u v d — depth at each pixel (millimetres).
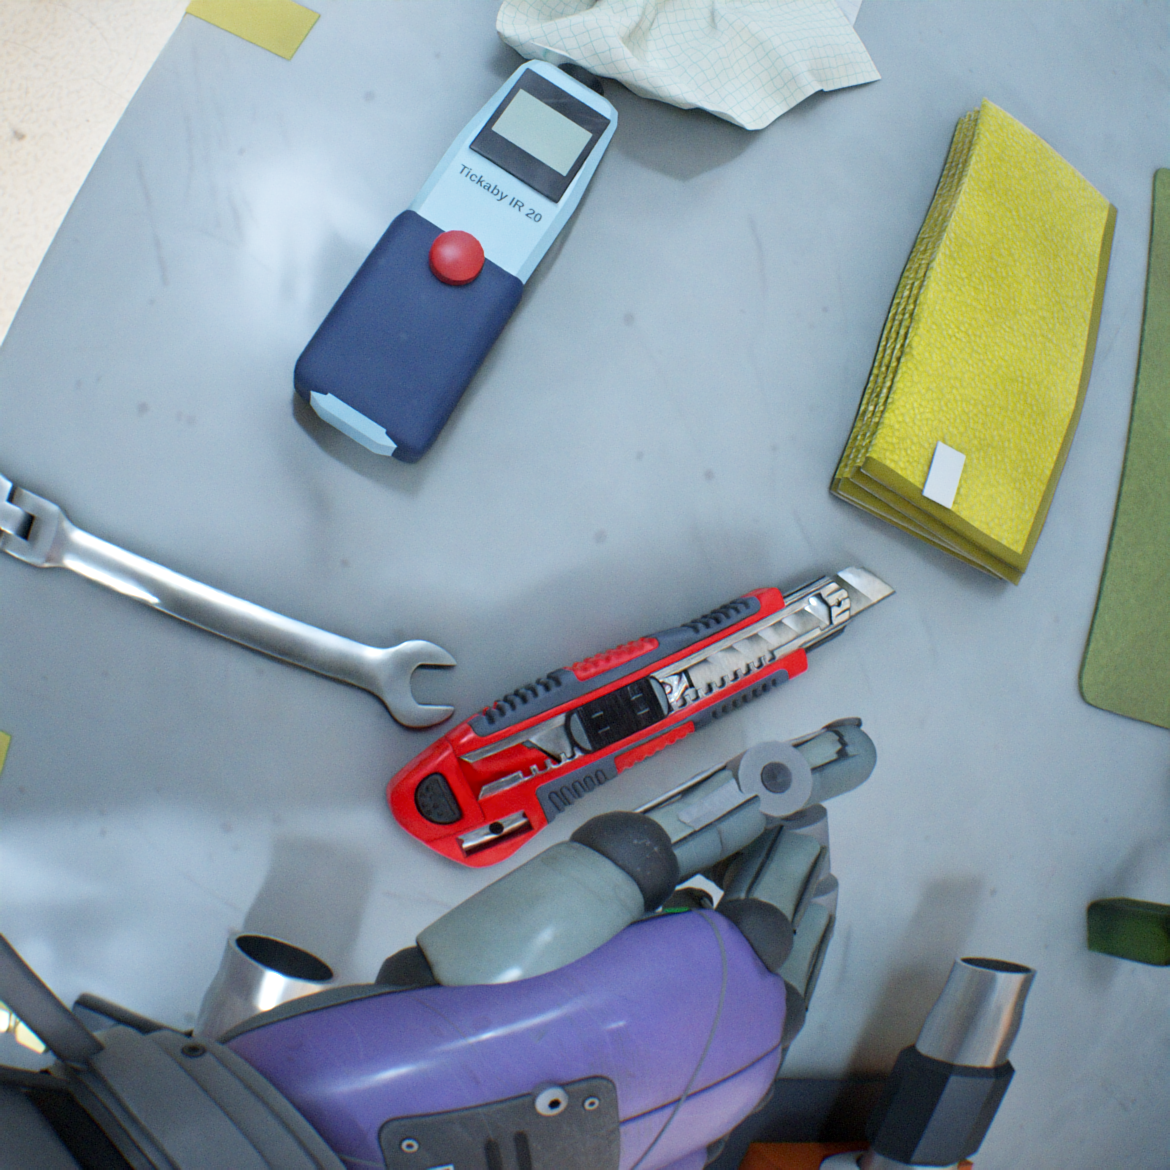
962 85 455
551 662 315
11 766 244
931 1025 259
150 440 295
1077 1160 295
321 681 289
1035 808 351
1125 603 393
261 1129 86
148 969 235
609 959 133
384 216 344
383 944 265
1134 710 378
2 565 264
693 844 161
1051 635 378
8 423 279
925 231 410
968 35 468
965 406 365
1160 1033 332
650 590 333
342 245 336
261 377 313
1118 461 418
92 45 1223
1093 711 374
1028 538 360
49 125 1171
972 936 324
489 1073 110
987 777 349
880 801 333
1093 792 362
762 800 172
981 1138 227
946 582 370
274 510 302
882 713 344
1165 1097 319
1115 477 415
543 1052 116
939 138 438
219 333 313
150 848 251
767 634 327
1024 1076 307
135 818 253
